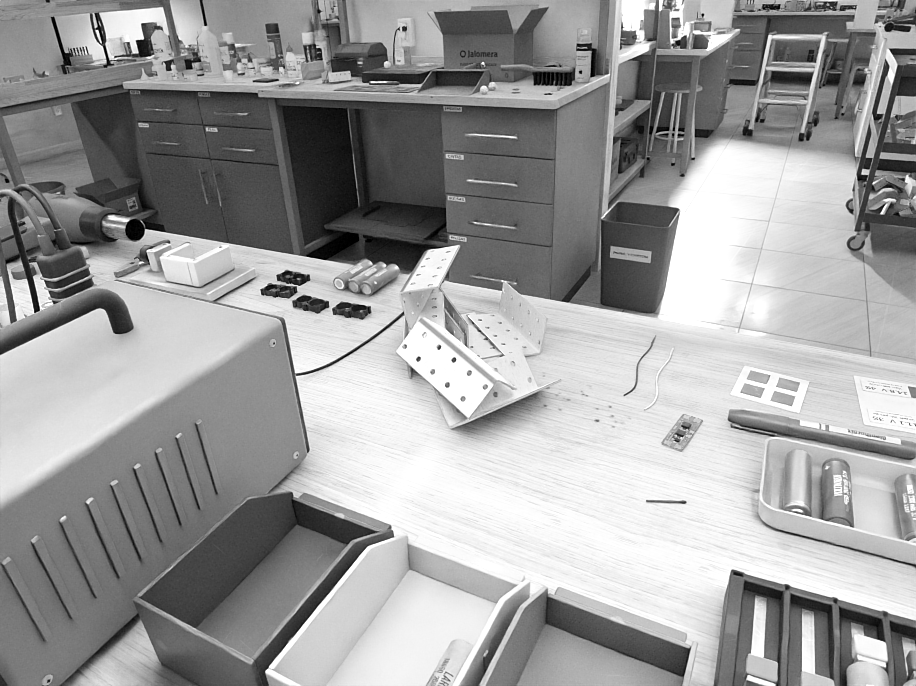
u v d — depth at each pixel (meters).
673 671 0.350
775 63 5.382
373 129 3.269
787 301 2.711
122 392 0.381
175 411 0.387
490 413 0.576
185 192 3.333
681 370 0.624
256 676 0.313
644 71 5.351
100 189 3.630
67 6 3.037
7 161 2.922
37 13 2.924
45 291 0.862
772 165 4.560
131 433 0.362
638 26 5.140
